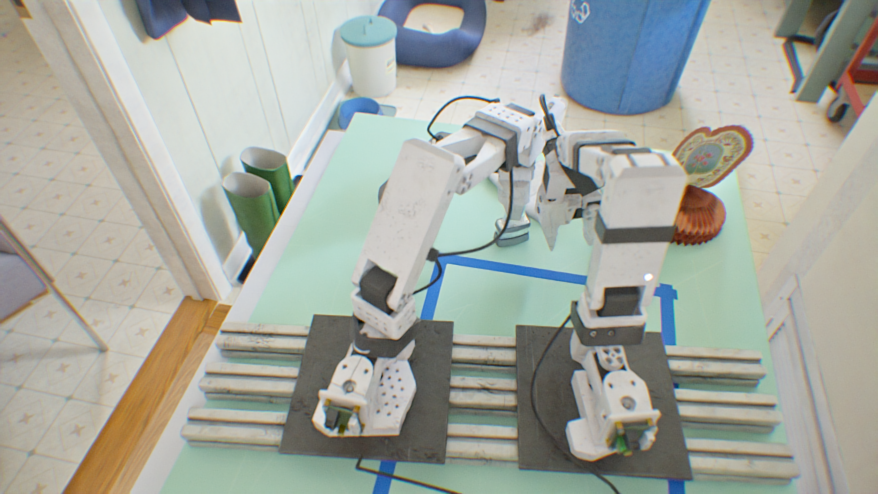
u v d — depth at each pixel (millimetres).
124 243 1890
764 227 1910
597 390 518
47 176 2112
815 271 871
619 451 494
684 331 665
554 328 627
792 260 950
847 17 2094
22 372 1579
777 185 2044
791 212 1955
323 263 738
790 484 551
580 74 2277
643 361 599
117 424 1471
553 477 557
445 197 474
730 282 712
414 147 476
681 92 2426
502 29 2789
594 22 2091
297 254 748
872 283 726
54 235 1917
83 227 1940
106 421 1481
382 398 558
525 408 566
